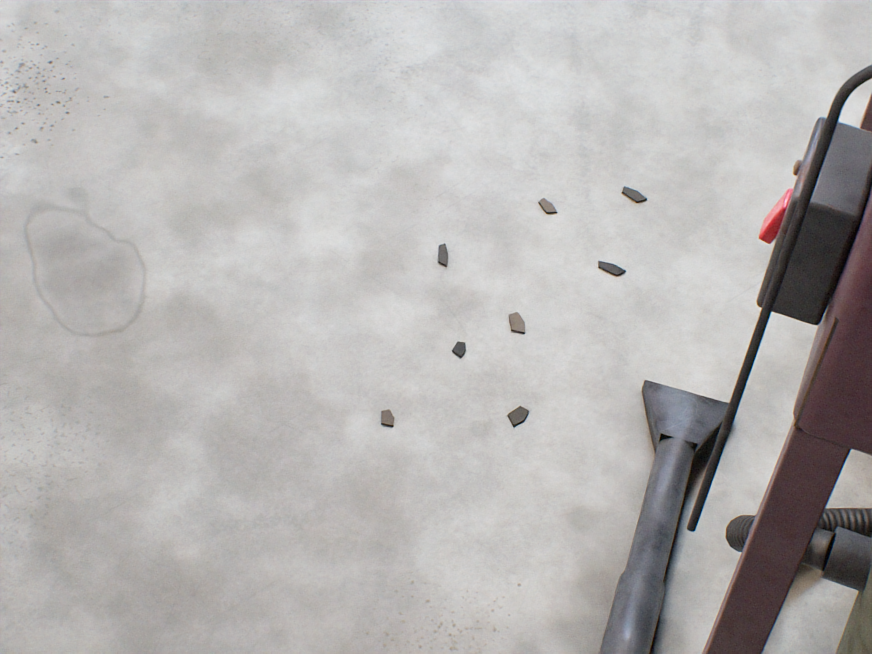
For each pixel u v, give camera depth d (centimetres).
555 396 197.6
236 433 191.6
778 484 128.1
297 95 218.1
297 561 184.0
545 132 218.2
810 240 116.4
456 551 186.2
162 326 198.3
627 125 219.9
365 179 211.9
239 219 207.1
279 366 196.7
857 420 120.4
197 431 191.4
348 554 185.0
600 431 195.6
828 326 116.4
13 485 186.0
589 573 186.1
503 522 188.5
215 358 196.6
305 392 195.2
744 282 208.3
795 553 132.9
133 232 204.9
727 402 199.1
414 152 214.7
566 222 210.9
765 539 132.9
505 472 191.8
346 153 213.8
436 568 184.9
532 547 187.2
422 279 204.7
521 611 183.1
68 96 215.0
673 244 210.5
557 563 186.4
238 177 210.5
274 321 199.9
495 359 199.6
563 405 197.0
